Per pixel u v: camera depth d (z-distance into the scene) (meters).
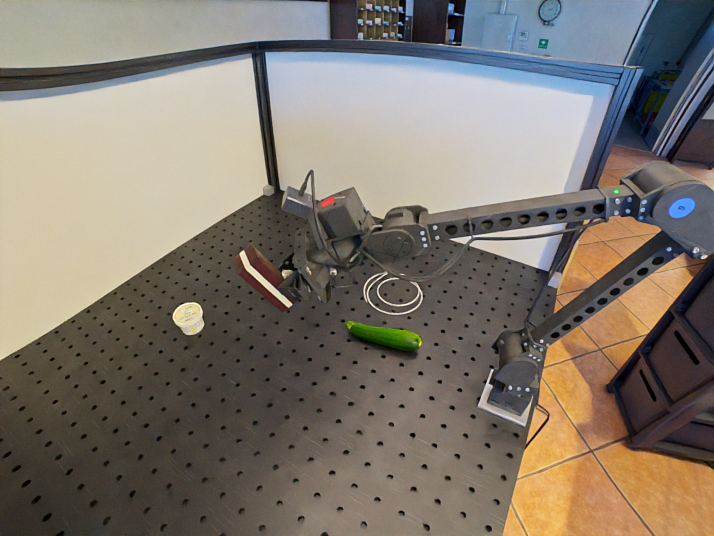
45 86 0.702
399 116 1.116
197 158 1.192
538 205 0.461
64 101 0.767
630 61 6.785
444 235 0.517
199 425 0.701
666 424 1.116
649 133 4.945
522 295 1.035
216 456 0.649
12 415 0.696
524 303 1.007
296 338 0.908
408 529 0.548
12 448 0.641
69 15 1.231
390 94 1.088
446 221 0.502
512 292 1.046
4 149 0.704
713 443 1.172
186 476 0.611
